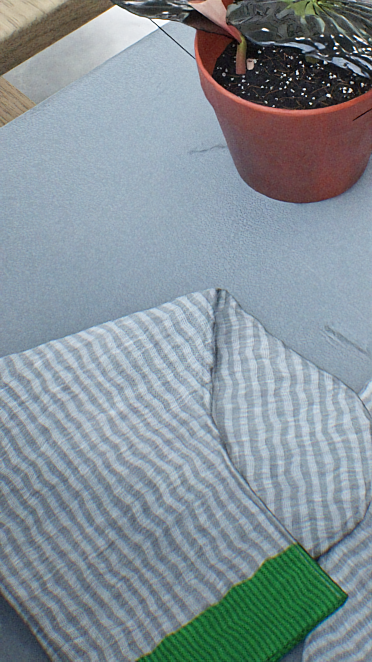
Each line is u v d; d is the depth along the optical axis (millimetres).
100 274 607
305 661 482
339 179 621
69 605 498
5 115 1103
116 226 625
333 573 502
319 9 570
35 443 537
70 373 553
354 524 513
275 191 625
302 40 544
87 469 528
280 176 614
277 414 550
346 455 531
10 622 499
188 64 695
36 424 541
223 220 625
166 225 624
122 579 504
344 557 507
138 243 618
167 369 557
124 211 631
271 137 587
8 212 633
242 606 494
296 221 623
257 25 560
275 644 484
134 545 513
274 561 503
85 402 547
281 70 621
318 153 597
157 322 566
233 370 565
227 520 513
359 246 611
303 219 623
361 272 602
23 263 613
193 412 545
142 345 560
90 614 495
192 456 528
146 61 698
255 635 487
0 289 603
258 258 609
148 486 521
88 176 646
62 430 538
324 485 524
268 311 590
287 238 616
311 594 494
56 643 488
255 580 500
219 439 534
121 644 487
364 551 508
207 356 560
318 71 620
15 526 521
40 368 555
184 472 523
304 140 585
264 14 570
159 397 551
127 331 564
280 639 485
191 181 642
